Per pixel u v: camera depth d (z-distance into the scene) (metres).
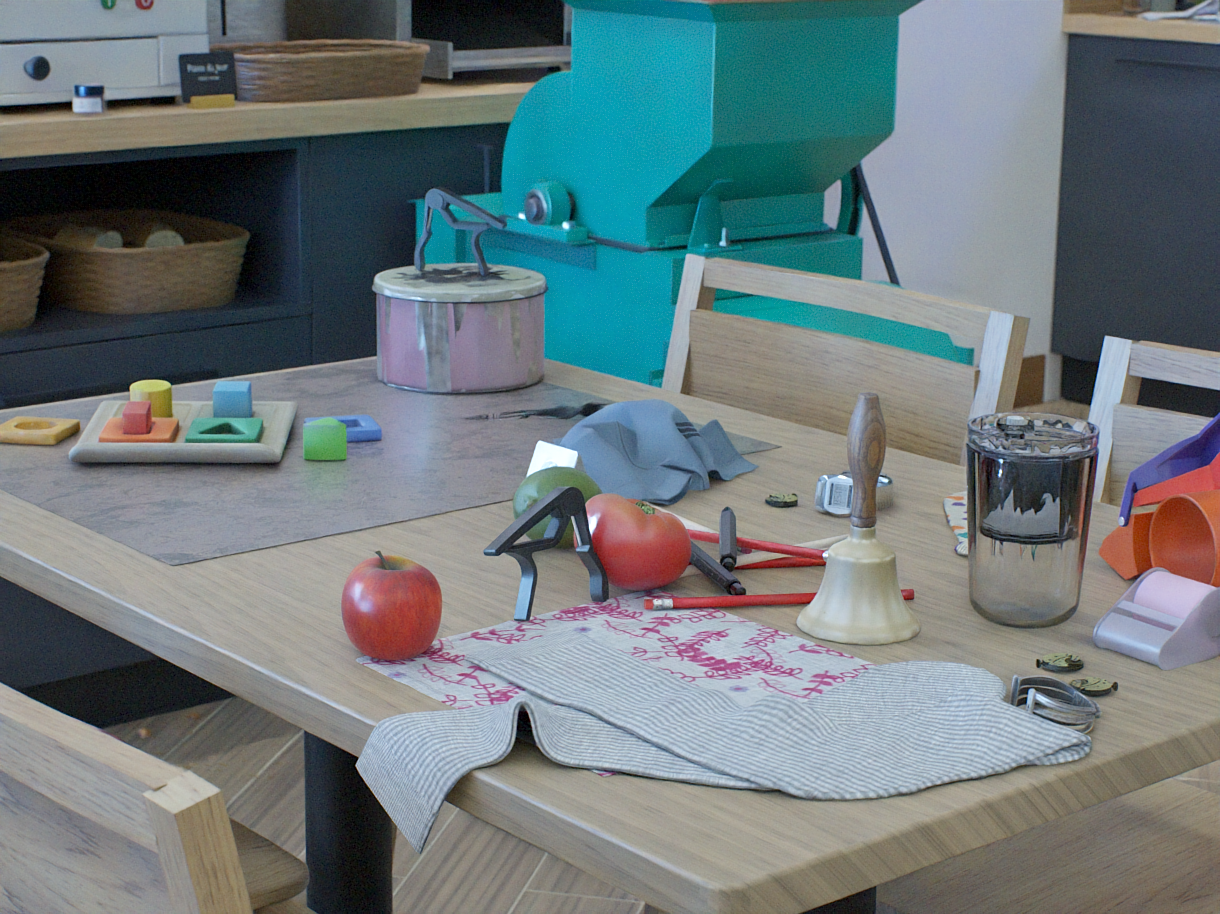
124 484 1.936
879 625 1.567
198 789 1.088
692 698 1.420
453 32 3.992
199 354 3.453
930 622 1.611
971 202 5.473
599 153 3.212
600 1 3.137
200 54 3.393
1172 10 5.502
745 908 1.196
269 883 1.887
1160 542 1.683
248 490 1.922
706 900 1.196
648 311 3.154
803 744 1.355
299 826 3.177
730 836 1.251
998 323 2.282
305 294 3.550
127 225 3.773
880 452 1.561
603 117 3.194
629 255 3.171
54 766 1.156
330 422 2.023
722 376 2.568
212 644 1.549
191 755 3.424
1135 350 2.149
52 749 1.155
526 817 1.304
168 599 1.640
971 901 1.870
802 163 3.191
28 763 1.175
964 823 1.295
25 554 1.744
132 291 3.419
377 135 3.578
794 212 3.304
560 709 1.415
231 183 3.651
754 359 2.533
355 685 1.473
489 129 3.709
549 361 2.442
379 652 1.502
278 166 3.541
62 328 3.329
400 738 1.383
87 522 1.823
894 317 2.401
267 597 1.647
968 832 1.299
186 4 3.402
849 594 1.571
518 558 1.596
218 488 1.927
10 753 1.186
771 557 1.724
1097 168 5.559
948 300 2.357
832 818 1.276
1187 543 1.692
